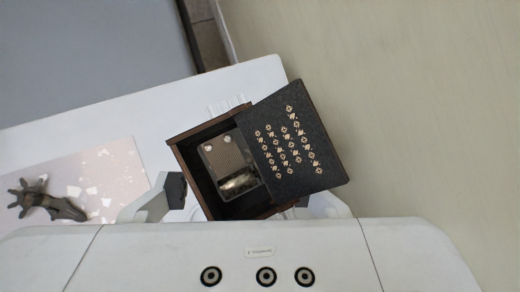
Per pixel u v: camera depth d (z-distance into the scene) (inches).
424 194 7.99
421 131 7.23
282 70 14.63
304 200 6.65
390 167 9.28
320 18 10.55
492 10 4.60
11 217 12.42
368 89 8.99
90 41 23.24
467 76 5.44
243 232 4.77
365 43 8.31
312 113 5.17
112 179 13.13
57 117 12.83
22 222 12.49
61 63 22.85
